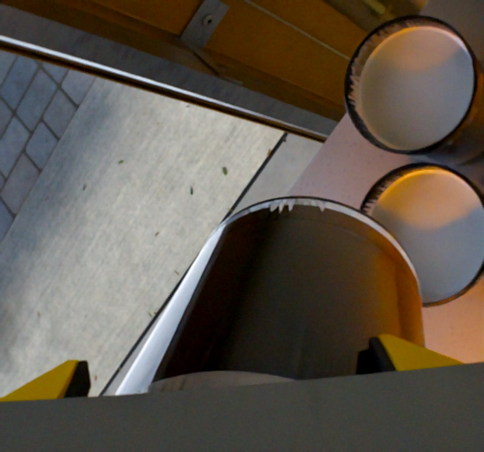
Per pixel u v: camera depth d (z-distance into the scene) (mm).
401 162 495
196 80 706
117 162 1917
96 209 1953
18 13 506
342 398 71
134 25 735
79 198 1991
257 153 1676
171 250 1806
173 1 728
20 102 2154
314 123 937
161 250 1823
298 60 961
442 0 481
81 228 1983
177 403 73
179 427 68
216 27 802
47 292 2052
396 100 411
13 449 65
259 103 814
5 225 2168
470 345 464
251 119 1016
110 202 1926
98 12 689
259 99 808
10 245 2150
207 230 1747
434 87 398
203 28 783
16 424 70
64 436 67
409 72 407
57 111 2056
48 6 561
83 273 1973
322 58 999
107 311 1919
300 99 945
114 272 1909
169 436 66
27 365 2093
